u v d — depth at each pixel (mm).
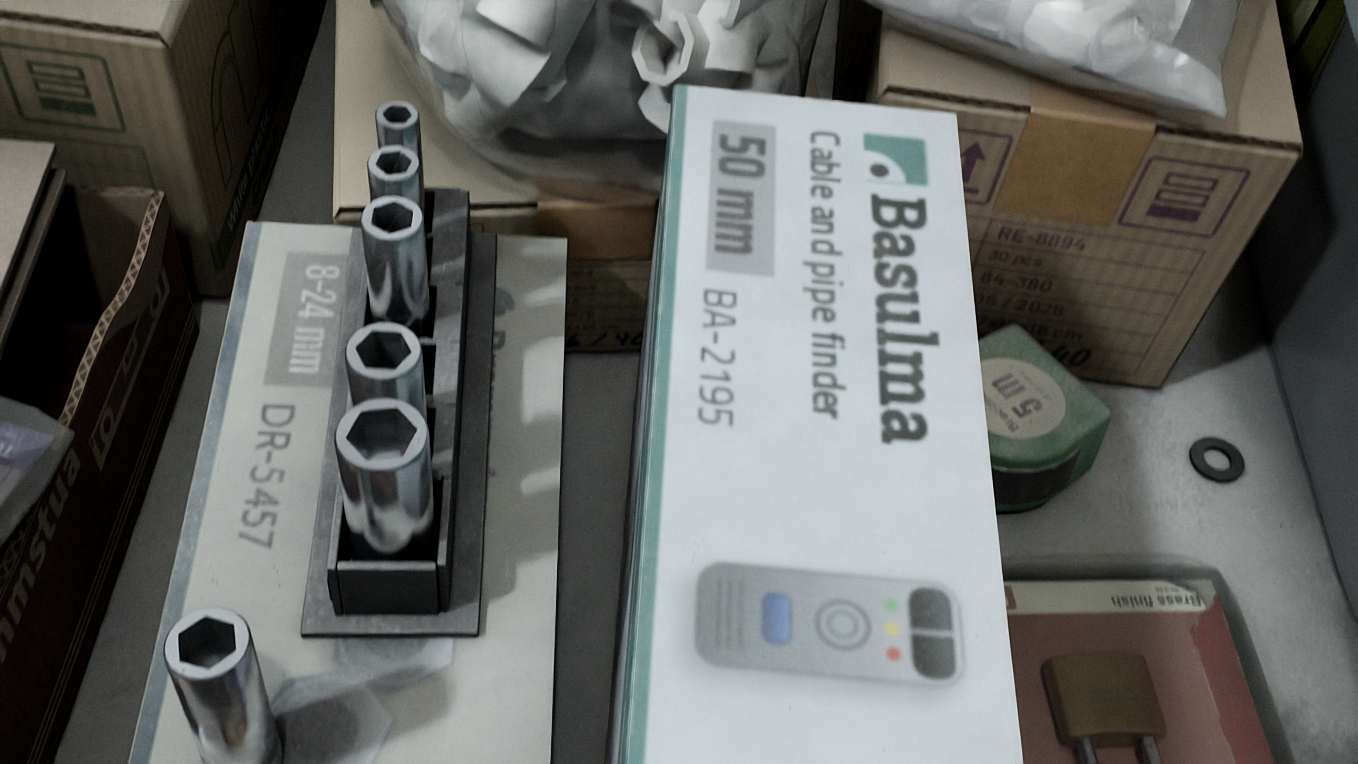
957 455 425
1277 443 680
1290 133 573
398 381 442
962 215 485
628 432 644
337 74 628
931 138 506
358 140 602
